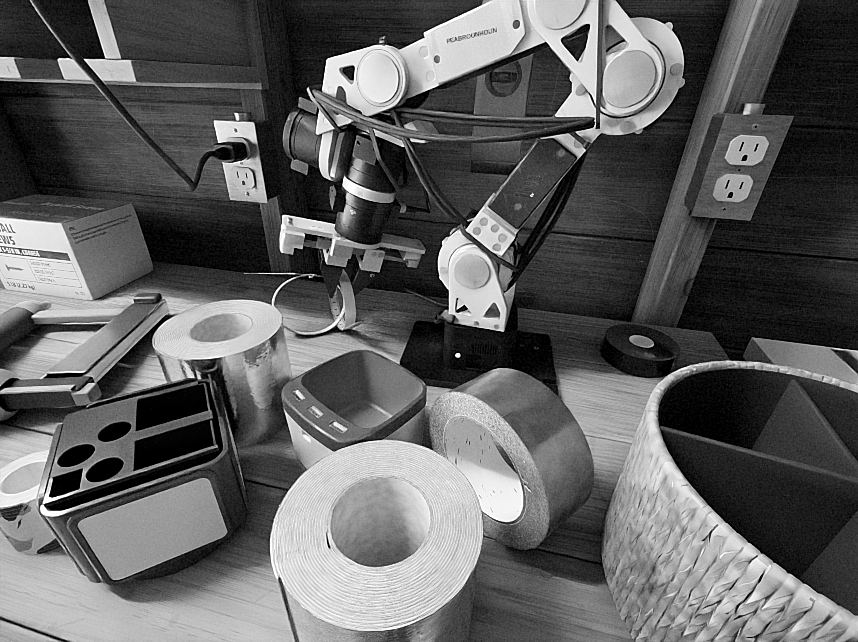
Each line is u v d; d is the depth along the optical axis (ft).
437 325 1.856
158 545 0.879
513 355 1.665
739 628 0.576
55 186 2.840
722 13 1.622
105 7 1.172
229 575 0.936
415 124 1.269
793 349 1.810
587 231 2.135
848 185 1.791
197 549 0.932
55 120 2.553
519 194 1.240
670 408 0.909
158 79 1.324
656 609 0.706
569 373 1.621
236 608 0.878
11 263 2.027
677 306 1.925
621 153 1.932
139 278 2.284
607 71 1.014
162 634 0.834
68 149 2.633
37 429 1.305
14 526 0.914
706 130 1.645
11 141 2.654
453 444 1.083
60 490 0.822
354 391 1.346
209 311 1.311
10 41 1.446
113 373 1.556
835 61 1.613
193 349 1.127
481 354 1.520
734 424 0.986
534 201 1.236
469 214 1.451
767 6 1.378
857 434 0.868
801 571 0.763
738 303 2.130
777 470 0.694
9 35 1.441
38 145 2.671
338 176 1.484
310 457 1.097
